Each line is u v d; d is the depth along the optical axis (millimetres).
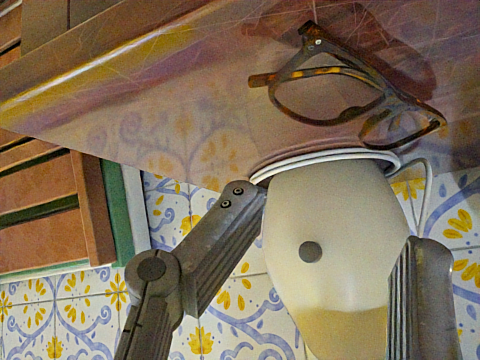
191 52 166
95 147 255
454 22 165
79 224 565
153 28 152
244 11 145
